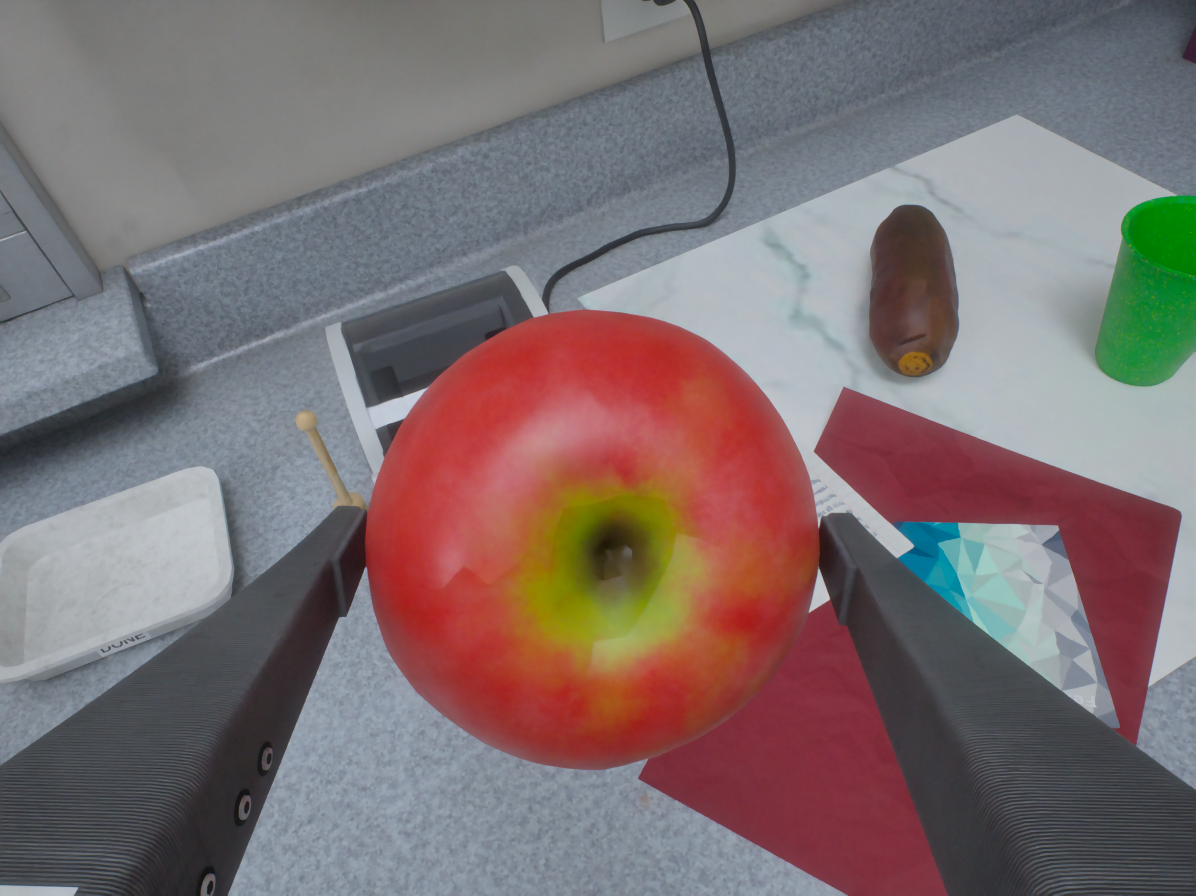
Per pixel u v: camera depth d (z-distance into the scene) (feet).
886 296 1.889
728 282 2.243
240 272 2.149
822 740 1.431
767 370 2.013
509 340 0.378
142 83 1.836
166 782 0.248
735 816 1.367
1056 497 1.688
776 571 0.355
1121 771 0.252
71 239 1.904
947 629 0.322
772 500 0.353
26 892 0.212
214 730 0.269
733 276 2.257
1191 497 1.655
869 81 2.708
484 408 0.348
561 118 2.289
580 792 1.422
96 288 1.969
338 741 1.530
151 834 0.231
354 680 1.606
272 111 1.998
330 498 1.912
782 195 2.483
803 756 1.417
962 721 0.274
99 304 1.953
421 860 1.379
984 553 1.621
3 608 1.711
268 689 0.304
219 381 2.221
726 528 0.345
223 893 0.268
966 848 0.259
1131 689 1.423
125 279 2.018
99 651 1.661
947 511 1.695
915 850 1.304
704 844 1.347
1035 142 2.507
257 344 2.294
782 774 1.402
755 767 1.414
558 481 0.338
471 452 0.340
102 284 2.006
